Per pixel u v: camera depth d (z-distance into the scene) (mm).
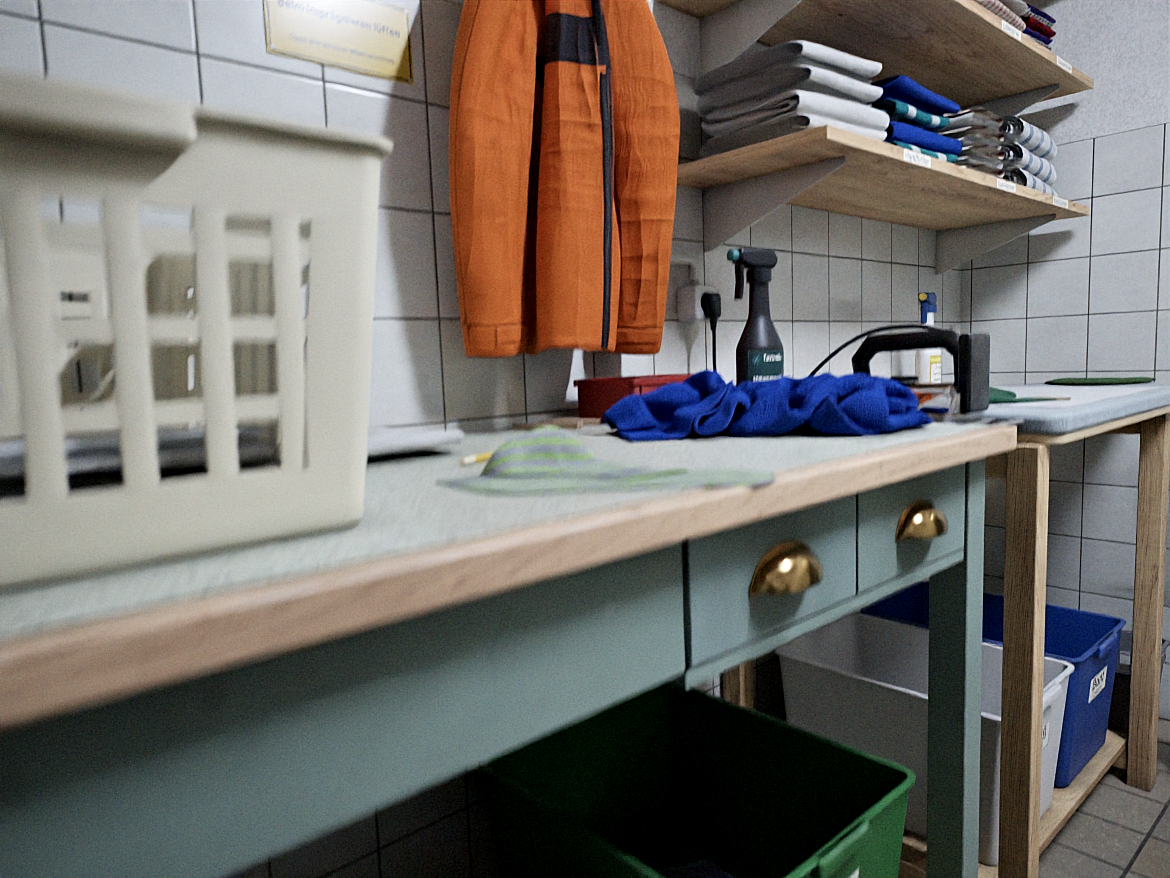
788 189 1359
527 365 1242
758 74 1285
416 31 1081
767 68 1274
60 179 370
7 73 341
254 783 402
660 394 1034
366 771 444
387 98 1058
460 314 1070
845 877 918
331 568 410
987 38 1605
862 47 1628
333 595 388
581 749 1219
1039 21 1808
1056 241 2094
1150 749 1688
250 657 363
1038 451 1125
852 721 1480
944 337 1132
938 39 1601
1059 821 1448
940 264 2158
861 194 1601
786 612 717
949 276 2236
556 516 514
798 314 1739
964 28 1550
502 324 1068
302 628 378
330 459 482
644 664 595
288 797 414
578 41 1085
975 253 2087
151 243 400
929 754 1041
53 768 343
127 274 394
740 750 1226
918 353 1925
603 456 818
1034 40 1828
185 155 405
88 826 353
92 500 397
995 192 1634
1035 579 1146
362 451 499
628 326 1271
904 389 999
